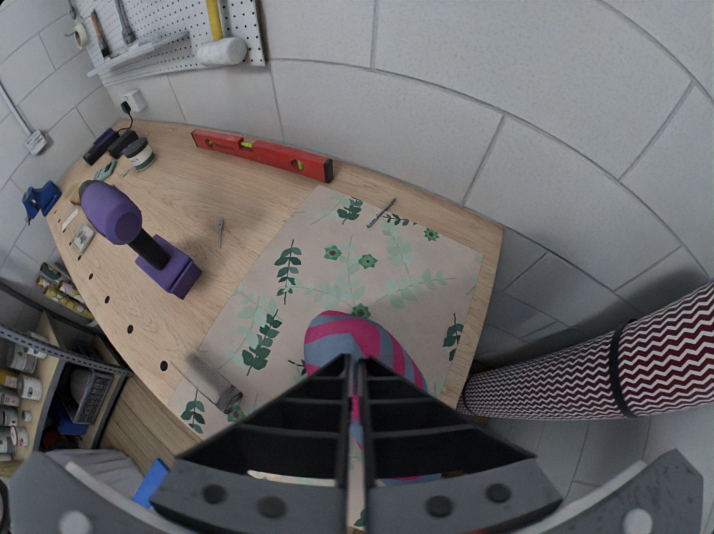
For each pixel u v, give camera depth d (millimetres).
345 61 335
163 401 303
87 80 477
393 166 498
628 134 193
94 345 1015
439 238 456
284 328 371
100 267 402
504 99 279
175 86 504
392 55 298
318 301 393
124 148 593
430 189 503
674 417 205
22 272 493
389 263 427
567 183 324
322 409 65
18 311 483
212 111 558
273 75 404
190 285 359
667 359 178
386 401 66
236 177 517
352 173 526
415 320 384
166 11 257
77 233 436
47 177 515
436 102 339
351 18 261
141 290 385
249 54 347
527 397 535
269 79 416
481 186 433
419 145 426
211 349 349
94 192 209
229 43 292
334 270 418
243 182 509
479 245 455
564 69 191
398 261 430
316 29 293
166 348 343
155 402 1019
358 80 360
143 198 494
